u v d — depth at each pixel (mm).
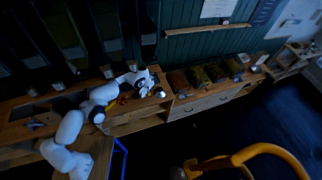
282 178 1596
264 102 2372
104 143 1038
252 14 1340
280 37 1968
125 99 1151
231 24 1352
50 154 621
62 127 626
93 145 1022
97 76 1325
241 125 2065
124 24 981
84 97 1159
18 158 1448
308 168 1662
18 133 929
